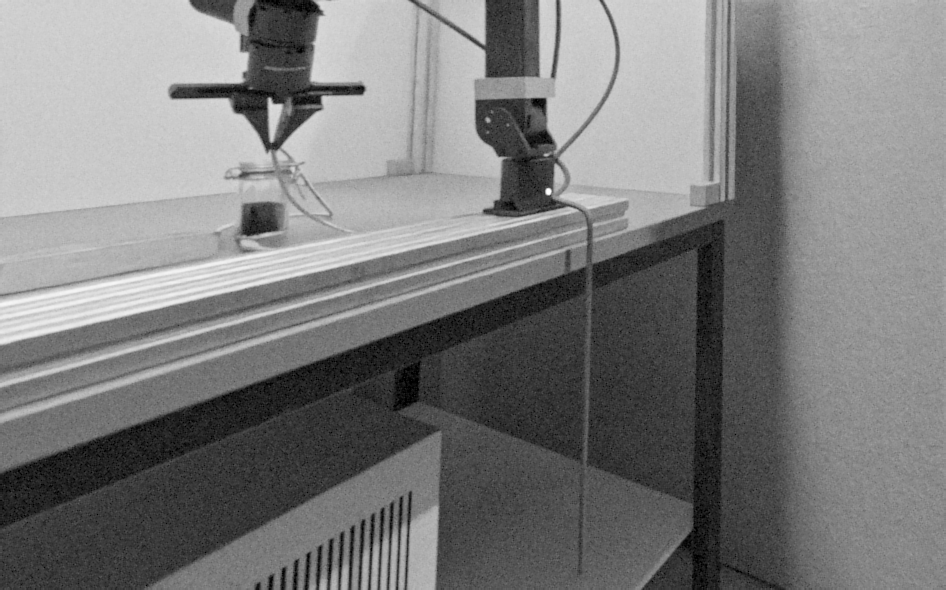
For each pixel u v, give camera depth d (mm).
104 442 335
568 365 1305
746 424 1098
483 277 547
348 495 619
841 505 1007
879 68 1023
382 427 717
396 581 661
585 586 794
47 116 845
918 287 971
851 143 1038
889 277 994
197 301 373
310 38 659
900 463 967
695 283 1168
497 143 630
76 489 325
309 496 592
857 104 1038
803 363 1054
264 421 402
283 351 405
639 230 752
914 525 951
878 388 991
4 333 317
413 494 681
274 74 642
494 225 594
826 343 1037
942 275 955
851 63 1047
